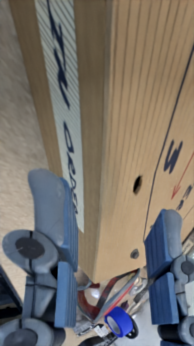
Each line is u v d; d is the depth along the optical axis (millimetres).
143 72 63
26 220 120
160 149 85
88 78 64
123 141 70
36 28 74
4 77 85
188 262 62
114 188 81
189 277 61
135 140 73
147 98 68
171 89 72
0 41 82
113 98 61
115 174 76
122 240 118
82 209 99
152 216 121
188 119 87
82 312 271
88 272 139
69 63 67
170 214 64
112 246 115
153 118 73
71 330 383
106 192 79
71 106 74
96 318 240
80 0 58
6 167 99
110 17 54
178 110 80
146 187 95
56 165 100
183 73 73
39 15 70
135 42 58
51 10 66
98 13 56
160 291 65
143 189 95
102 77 60
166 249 62
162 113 75
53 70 74
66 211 51
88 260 127
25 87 89
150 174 91
